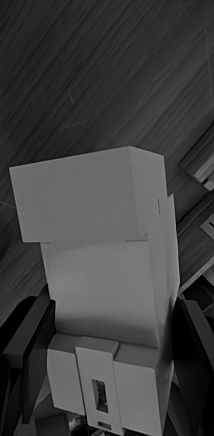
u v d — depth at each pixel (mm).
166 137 224
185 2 166
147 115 204
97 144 203
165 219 93
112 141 206
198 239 277
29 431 326
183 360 77
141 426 69
